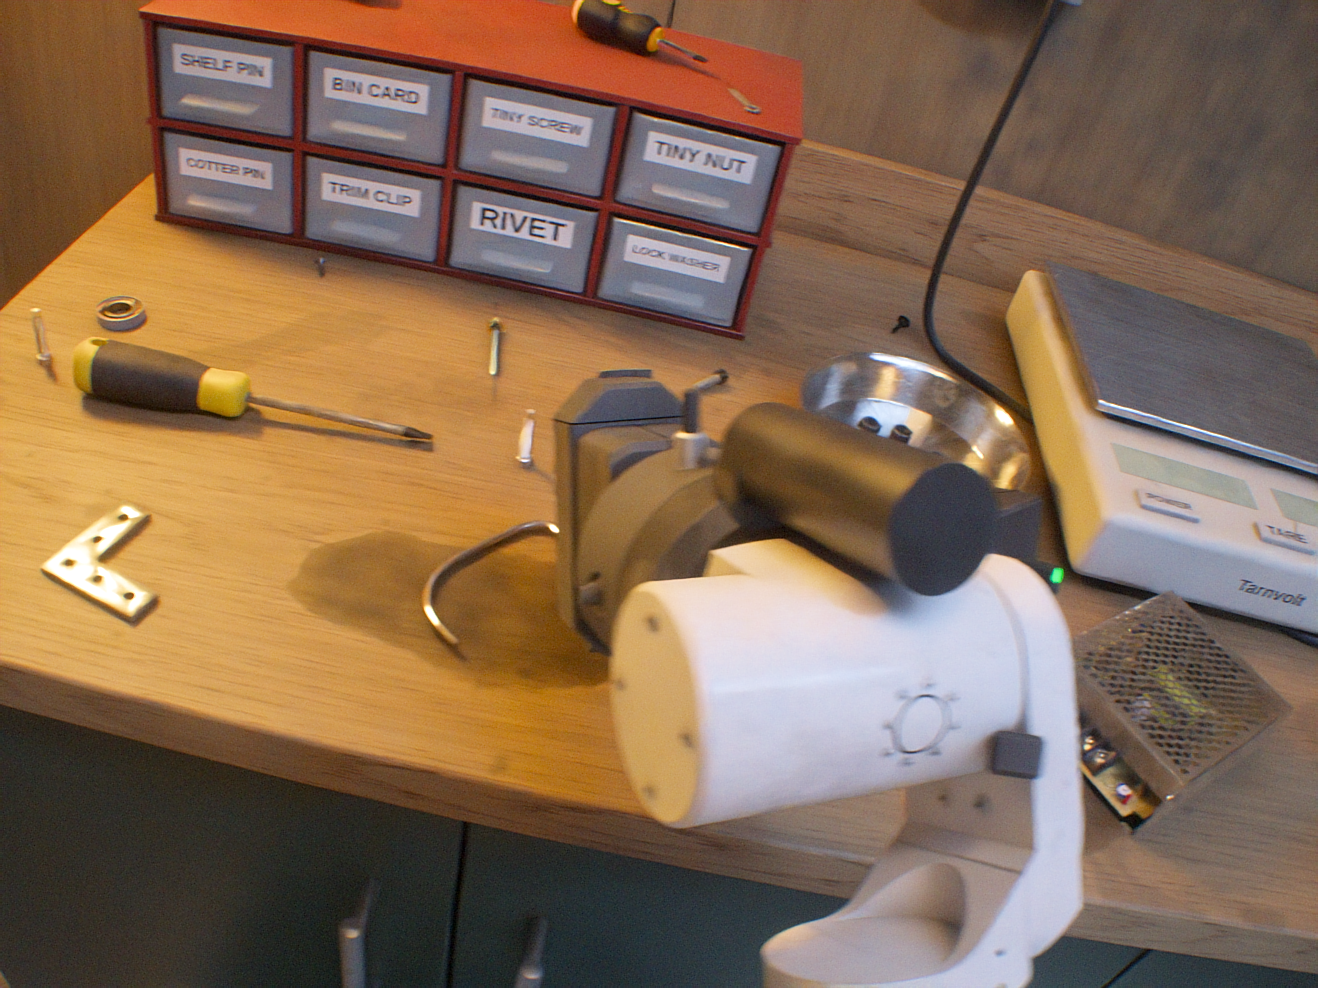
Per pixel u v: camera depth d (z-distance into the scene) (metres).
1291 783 0.551
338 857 0.551
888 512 0.255
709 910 0.539
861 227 0.886
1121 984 0.552
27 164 0.949
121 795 0.542
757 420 0.325
